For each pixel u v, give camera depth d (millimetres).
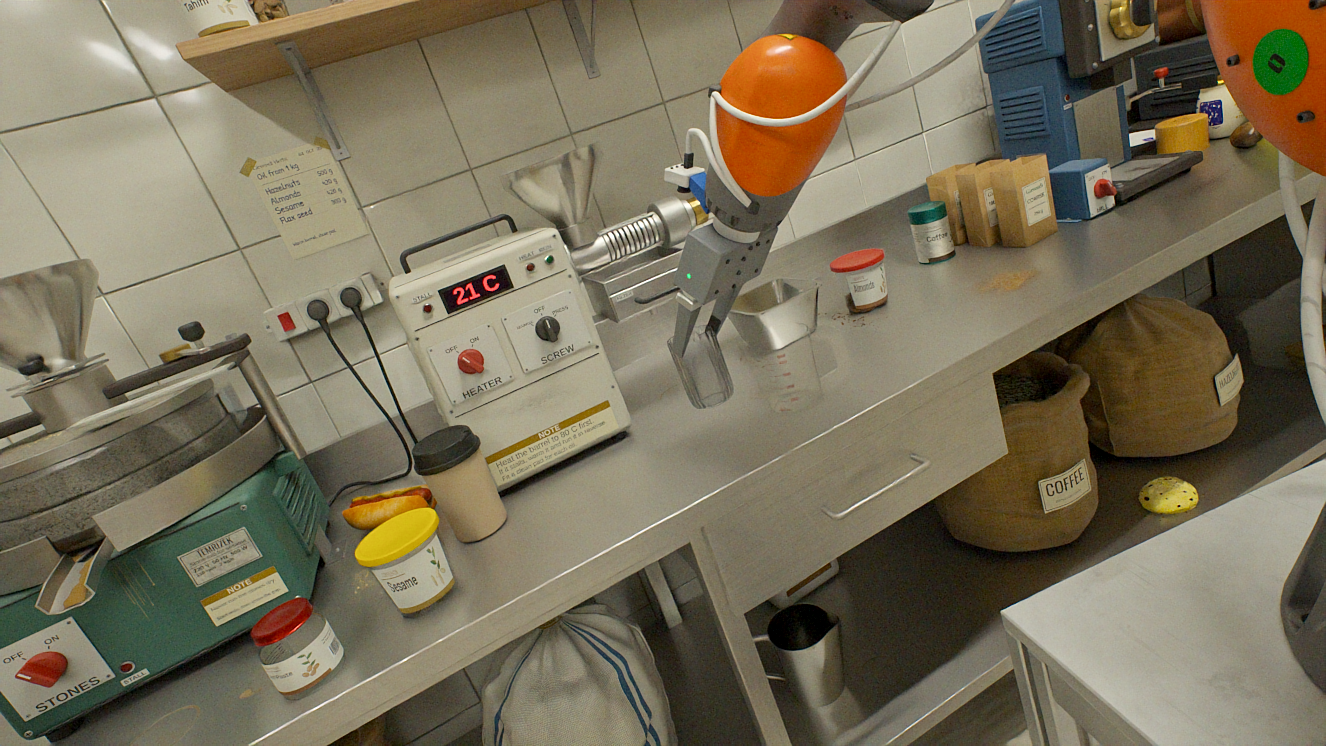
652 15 1340
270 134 1140
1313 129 285
